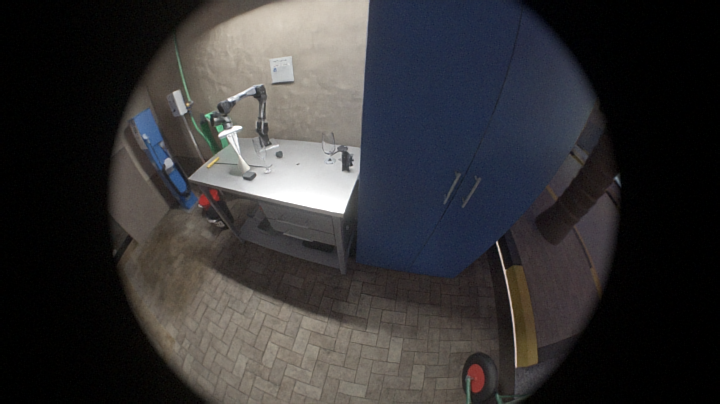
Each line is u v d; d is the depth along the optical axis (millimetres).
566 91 282
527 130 438
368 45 397
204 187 972
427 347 1003
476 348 946
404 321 1151
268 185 841
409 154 638
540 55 256
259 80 906
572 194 1172
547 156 467
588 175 940
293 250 1372
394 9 306
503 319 1087
